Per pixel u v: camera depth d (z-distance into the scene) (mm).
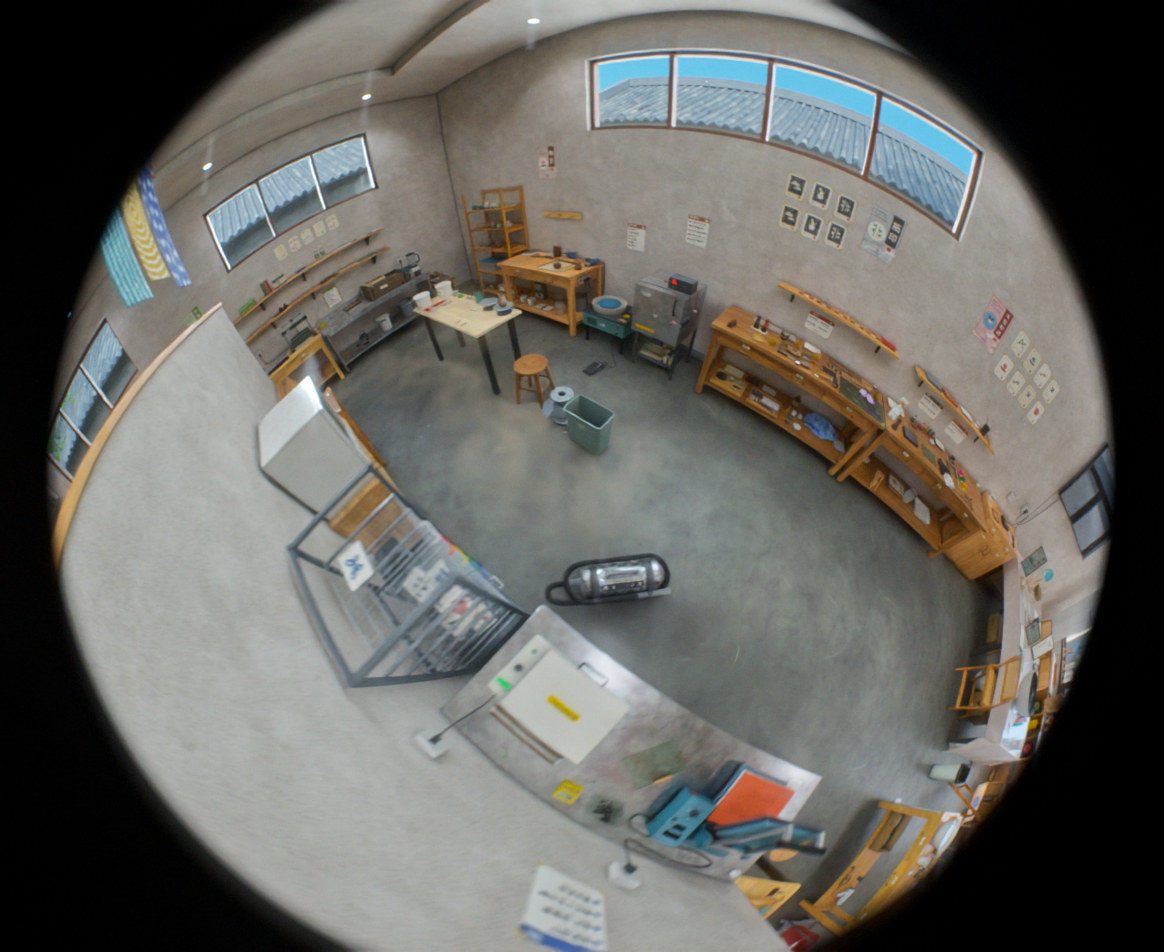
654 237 2306
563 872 272
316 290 2549
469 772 555
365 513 1462
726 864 333
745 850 313
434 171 2622
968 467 1195
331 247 2335
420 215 3035
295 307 2420
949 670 877
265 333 2217
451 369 3108
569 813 571
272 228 1471
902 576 1566
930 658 1053
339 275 2703
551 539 2001
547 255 3138
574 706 730
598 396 2750
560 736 673
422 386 2975
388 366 3287
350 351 3377
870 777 659
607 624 1679
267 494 810
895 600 1469
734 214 1667
